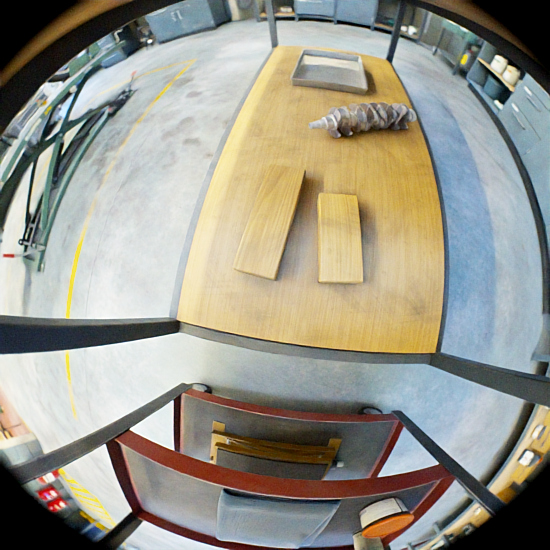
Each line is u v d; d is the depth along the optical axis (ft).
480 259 2.326
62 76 1.665
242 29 4.704
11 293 3.115
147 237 2.805
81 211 3.117
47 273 2.966
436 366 1.363
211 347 2.446
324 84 2.029
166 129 3.267
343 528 0.550
